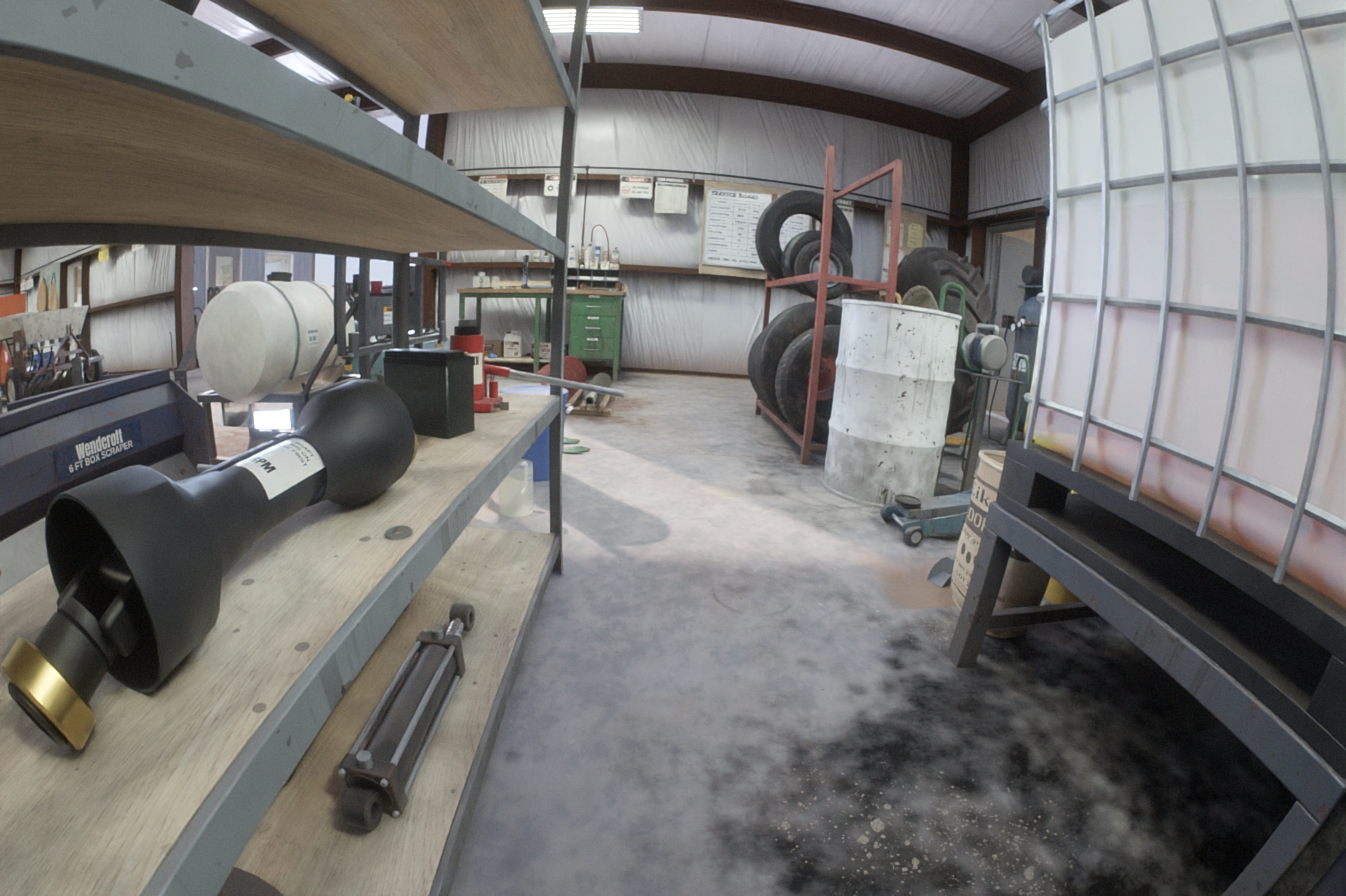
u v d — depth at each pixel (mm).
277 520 423
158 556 235
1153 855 529
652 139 5547
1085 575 776
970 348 2417
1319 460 317
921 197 5790
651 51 4722
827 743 955
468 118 5355
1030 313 3551
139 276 5461
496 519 1924
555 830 731
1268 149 319
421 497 662
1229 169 396
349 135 305
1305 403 340
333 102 273
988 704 1034
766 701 1082
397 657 929
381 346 2129
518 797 787
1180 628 541
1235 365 448
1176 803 617
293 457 455
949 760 882
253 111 198
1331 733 218
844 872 663
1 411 792
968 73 4136
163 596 232
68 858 98
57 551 215
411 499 652
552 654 1196
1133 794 683
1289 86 233
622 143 5555
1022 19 2949
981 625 1144
